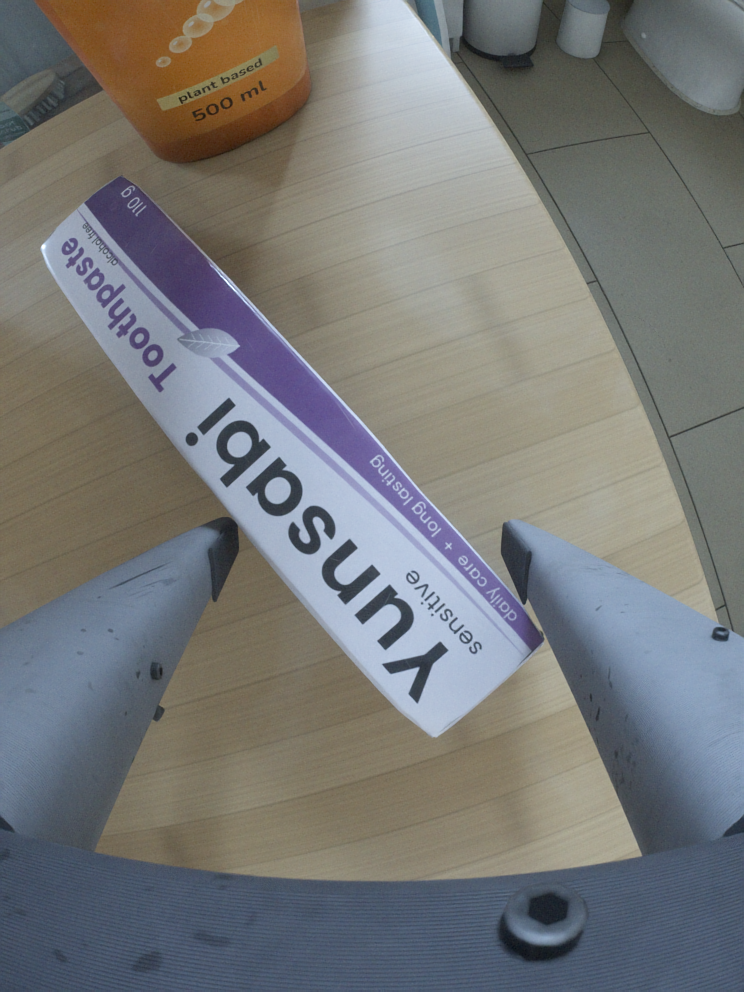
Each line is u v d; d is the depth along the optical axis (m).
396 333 0.186
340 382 0.185
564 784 0.166
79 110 0.211
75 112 0.211
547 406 0.180
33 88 0.529
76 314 0.196
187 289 0.155
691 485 0.952
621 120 1.045
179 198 0.199
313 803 0.171
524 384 0.181
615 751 0.082
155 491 0.186
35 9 0.780
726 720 0.063
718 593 0.927
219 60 0.150
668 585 0.171
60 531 0.187
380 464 0.146
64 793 0.061
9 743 0.058
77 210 0.163
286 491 0.146
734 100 0.996
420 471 0.181
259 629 0.179
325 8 0.208
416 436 0.182
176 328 0.154
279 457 0.147
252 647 0.178
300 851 0.169
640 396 0.976
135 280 0.157
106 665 0.082
